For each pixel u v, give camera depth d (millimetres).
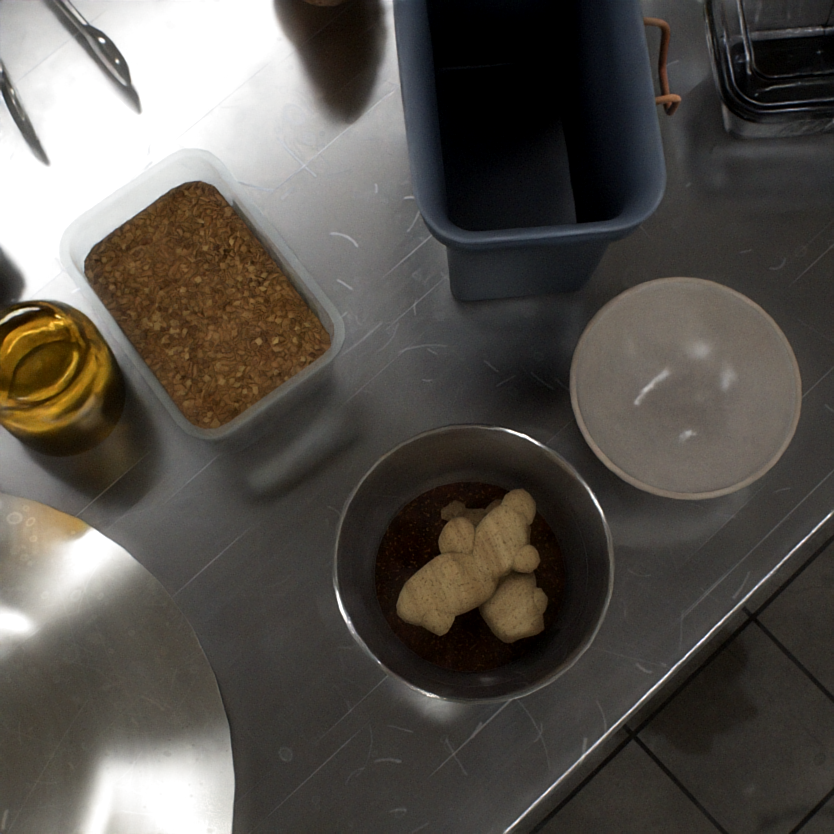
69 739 731
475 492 795
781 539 794
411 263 849
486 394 825
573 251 759
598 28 766
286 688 785
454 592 740
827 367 820
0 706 731
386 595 782
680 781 1555
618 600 789
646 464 790
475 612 777
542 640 771
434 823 762
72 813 721
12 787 719
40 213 869
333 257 852
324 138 874
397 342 836
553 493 775
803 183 851
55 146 881
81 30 881
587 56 787
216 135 878
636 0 731
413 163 711
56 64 897
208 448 824
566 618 768
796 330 827
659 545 797
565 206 850
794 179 852
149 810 739
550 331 834
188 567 806
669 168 858
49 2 910
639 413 809
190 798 753
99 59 896
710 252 842
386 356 834
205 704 775
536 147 861
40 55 899
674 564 793
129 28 902
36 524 804
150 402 833
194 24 900
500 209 852
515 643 772
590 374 789
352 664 787
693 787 1553
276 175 869
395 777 770
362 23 895
